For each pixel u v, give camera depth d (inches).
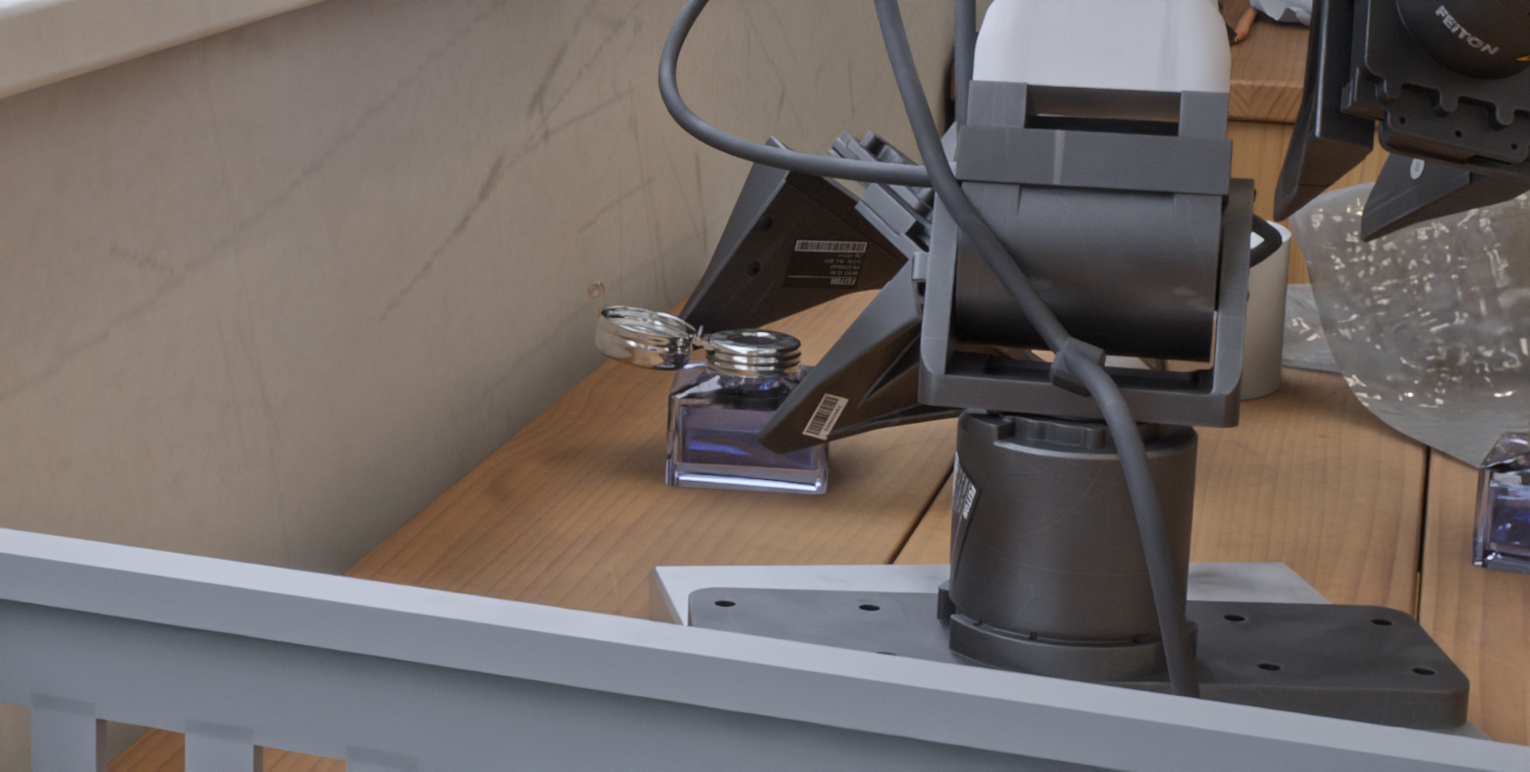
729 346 40.95
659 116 53.39
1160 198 30.30
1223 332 30.25
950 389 30.79
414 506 42.11
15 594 14.95
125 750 31.03
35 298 30.14
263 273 35.95
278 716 14.74
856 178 34.76
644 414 44.69
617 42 50.30
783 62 62.90
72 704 15.20
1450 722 30.30
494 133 44.22
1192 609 32.67
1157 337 30.73
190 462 34.29
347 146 38.34
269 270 36.13
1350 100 38.90
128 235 32.15
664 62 39.48
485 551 37.90
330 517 38.88
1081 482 30.13
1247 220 30.56
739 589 33.18
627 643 13.69
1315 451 43.07
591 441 43.15
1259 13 94.39
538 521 39.22
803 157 35.57
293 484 37.50
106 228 31.61
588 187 49.33
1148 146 30.28
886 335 39.11
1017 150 30.61
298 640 14.36
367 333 39.65
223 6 31.07
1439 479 41.69
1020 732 13.02
